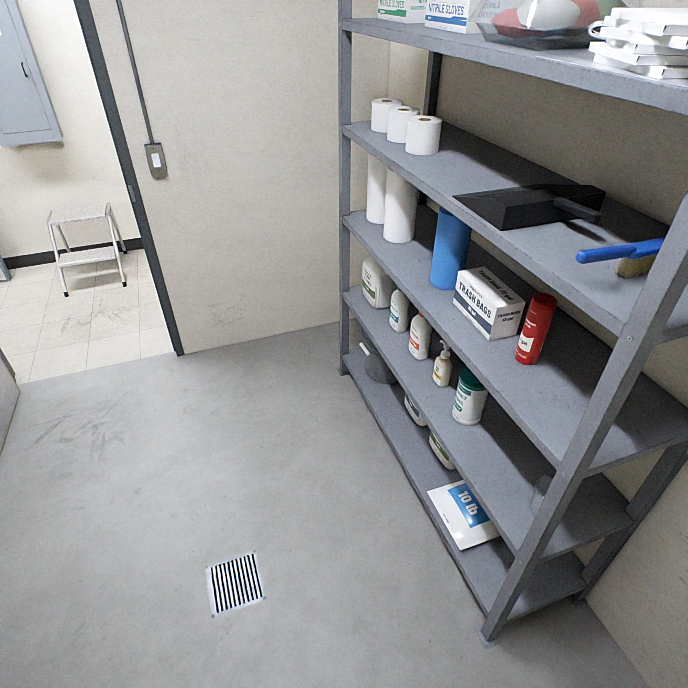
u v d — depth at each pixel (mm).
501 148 1587
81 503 2012
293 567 1793
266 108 2157
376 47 2162
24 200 3388
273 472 2137
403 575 1767
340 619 1646
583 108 1256
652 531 1339
